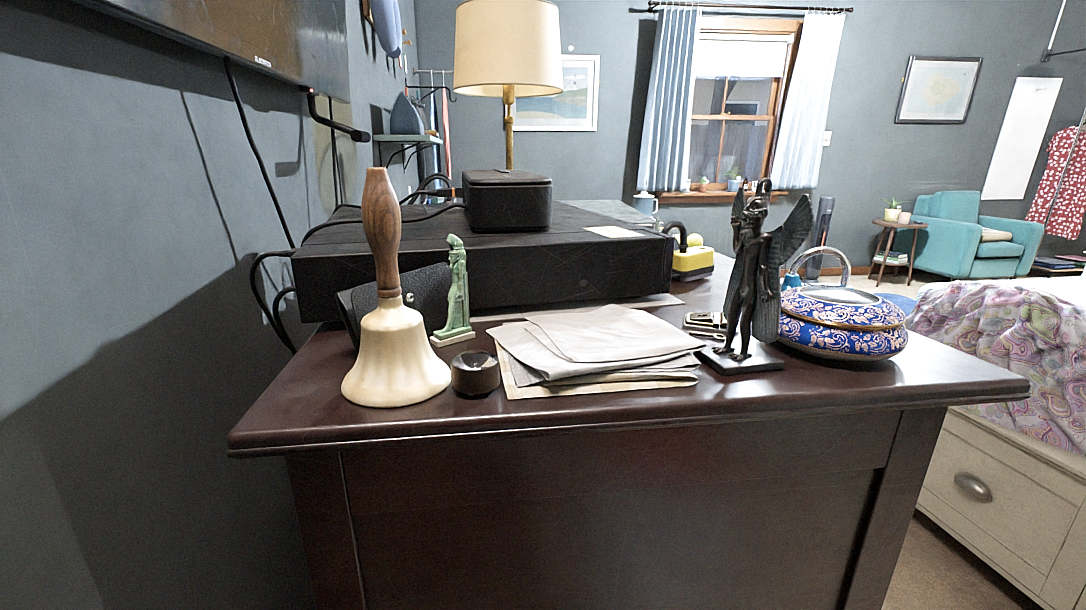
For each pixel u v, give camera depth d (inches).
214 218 25.02
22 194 14.30
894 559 18.13
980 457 52.15
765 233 13.82
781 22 151.56
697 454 15.27
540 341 16.29
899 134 169.47
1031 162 178.95
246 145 29.03
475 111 149.50
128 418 18.24
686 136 153.24
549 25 52.05
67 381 15.59
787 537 17.35
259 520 28.58
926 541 59.28
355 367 13.70
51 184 15.31
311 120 41.52
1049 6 161.27
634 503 15.91
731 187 164.78
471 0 50.49
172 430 20.83
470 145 152.62
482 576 16.13
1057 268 178.02
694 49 143.91
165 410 20.42
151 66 20.49
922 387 14.10
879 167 172.63
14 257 13.97
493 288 19.44
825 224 161.96
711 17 148.54
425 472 14.20
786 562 17.77
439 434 12.44
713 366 15.13
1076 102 173.95
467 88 60.89
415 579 15.80
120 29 18.72
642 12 146.24
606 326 17.47
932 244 165.55
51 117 15.42
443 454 14.07
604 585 16.98
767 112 165.37
